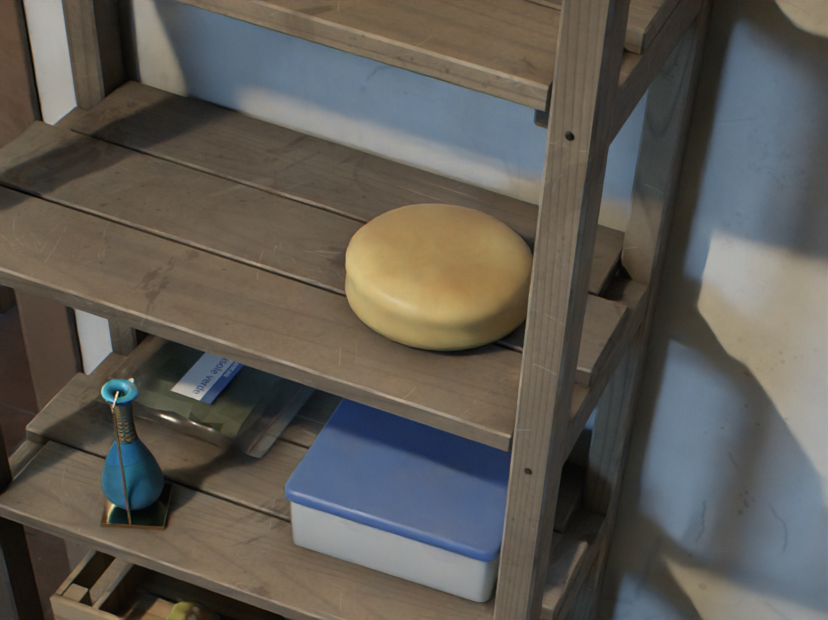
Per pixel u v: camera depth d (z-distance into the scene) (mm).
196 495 1589
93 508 1557
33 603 1703
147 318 1287
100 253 1335
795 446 1589
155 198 1400
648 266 1431
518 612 1391
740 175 1390
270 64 1473
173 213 1388
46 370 1876
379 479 1521
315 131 1510
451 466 1548
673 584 1793
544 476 1260
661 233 1404
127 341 1735
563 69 995
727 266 1462
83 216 1367
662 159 1347
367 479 1519
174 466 1613
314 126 1507
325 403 1711
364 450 1547
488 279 1288
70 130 1490
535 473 1261
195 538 1548
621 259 1438
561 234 1086
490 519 1504
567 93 1007
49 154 1425
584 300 1165
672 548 1752
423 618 1516
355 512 1488
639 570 1795
